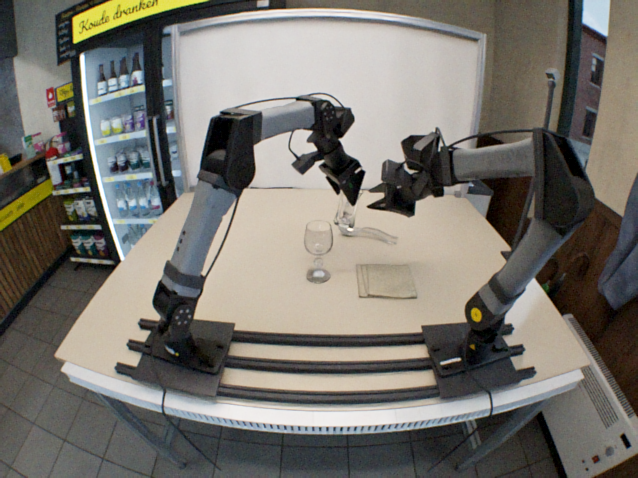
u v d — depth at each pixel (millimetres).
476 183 1551
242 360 530
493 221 1847
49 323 1500
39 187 1736
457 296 720
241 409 455
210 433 1122
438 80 1062
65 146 1669
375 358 563
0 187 1329
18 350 1204
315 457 1065
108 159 1441
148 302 667
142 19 937
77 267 2091
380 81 1076
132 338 558
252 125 448
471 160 429
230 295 715
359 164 698
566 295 1074
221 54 1010
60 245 2076
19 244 1518
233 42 984
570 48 888
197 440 1076
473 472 919
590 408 683
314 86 1092
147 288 712
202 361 496
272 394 466
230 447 1073
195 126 1182
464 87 1069
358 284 762
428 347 551
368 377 523
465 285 758
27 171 1630
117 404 629
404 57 1018
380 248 915
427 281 776
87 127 1246
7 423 760
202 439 1086
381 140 1209
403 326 638
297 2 1439
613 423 542
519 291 401
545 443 944
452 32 923
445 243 947
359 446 1114
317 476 981
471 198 1473
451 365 496
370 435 1164
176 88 1034
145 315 626
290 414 454
